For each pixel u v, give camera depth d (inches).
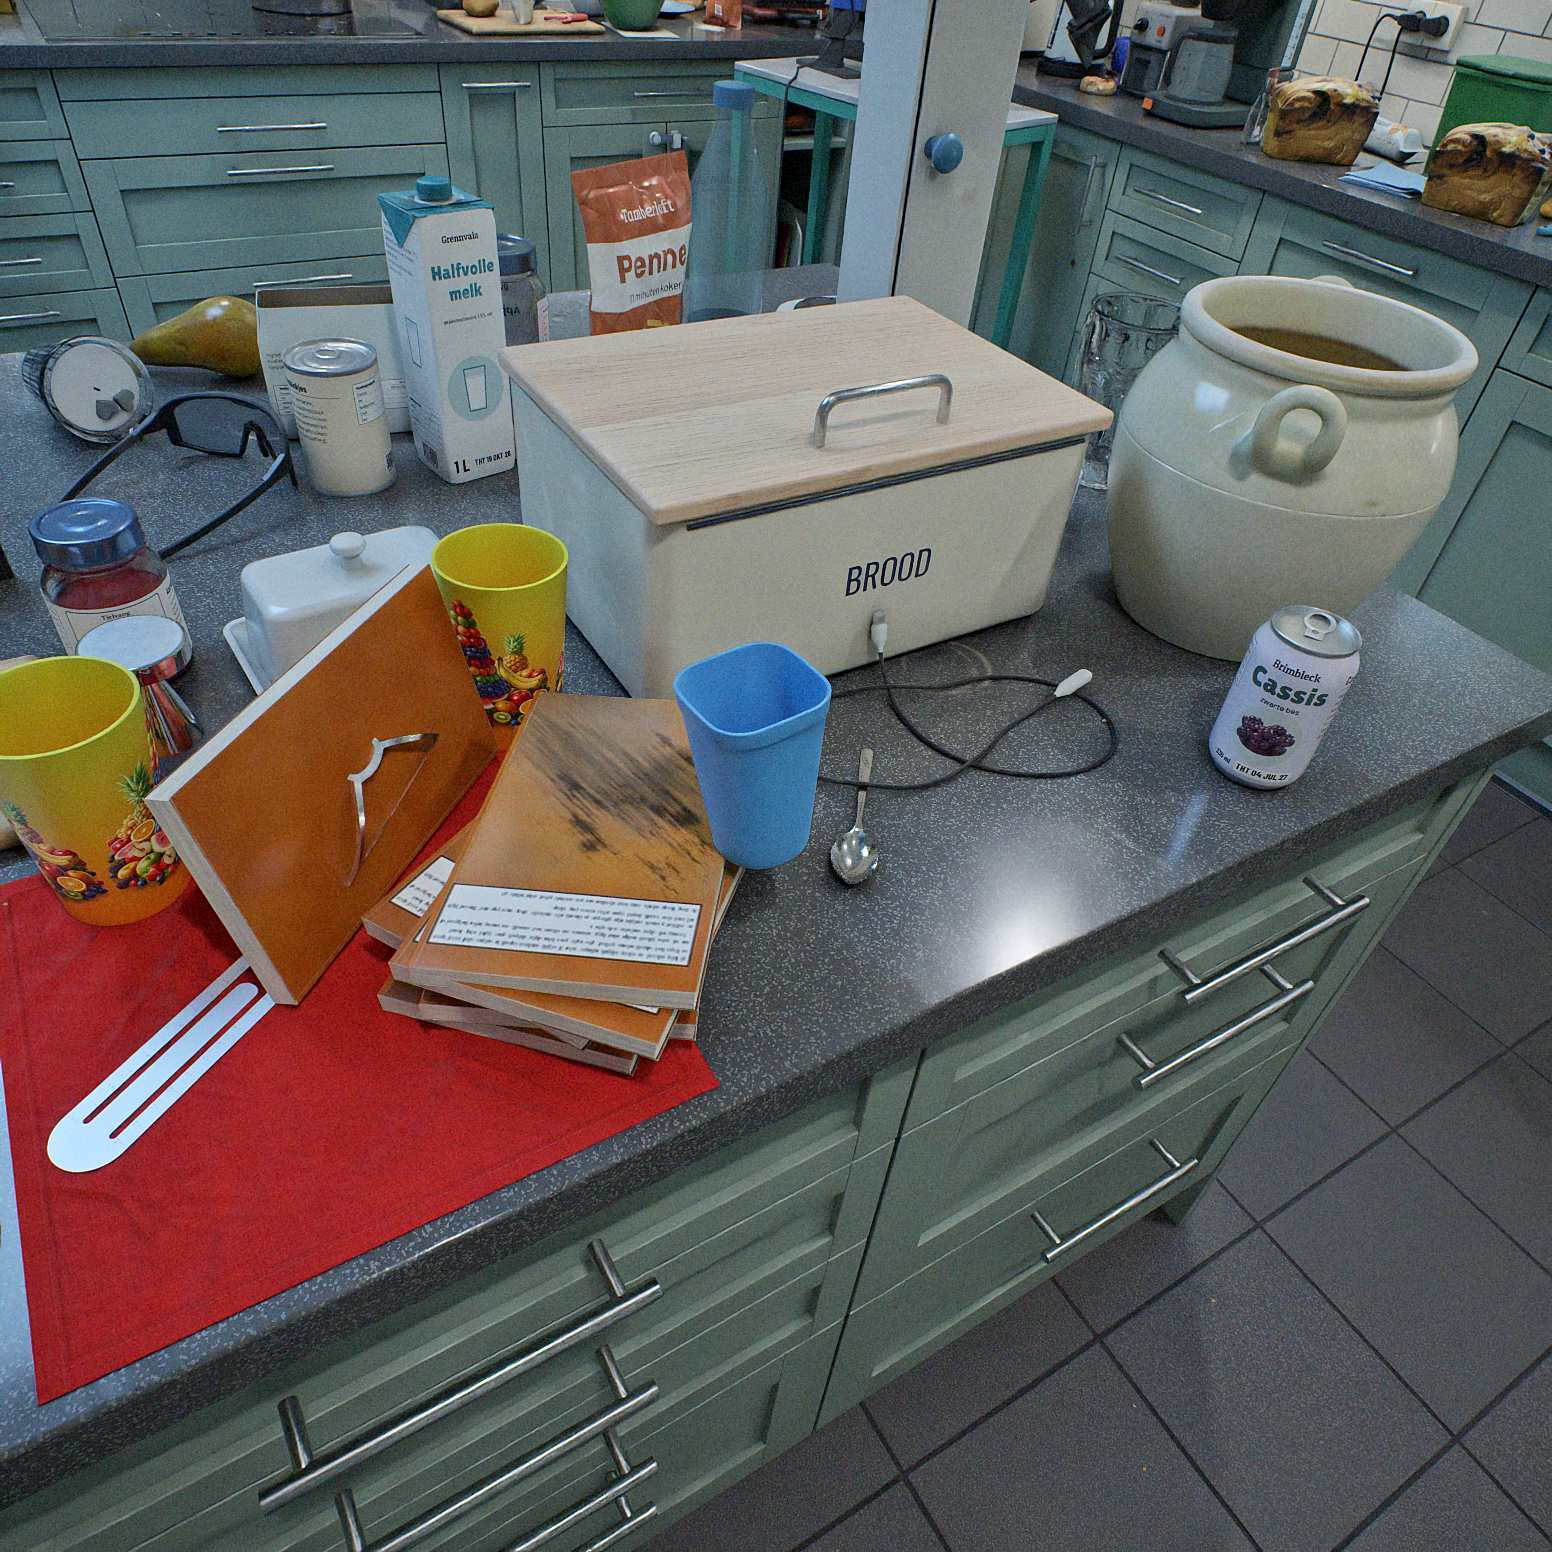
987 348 33.62
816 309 35.02
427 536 30.82
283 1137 19.96
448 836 25.89
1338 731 31.81
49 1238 18.31
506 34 104.75
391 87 100.52
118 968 22.41
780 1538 46.43
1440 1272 57.49
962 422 29.36
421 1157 19.88
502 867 21.81
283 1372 20.76
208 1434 20.71
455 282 34.55
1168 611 33.44
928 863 26.51
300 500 37.01
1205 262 95.61
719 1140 21.80
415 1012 21.88
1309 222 86.79
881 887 25.80
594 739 24.90
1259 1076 46.83
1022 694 31.96
